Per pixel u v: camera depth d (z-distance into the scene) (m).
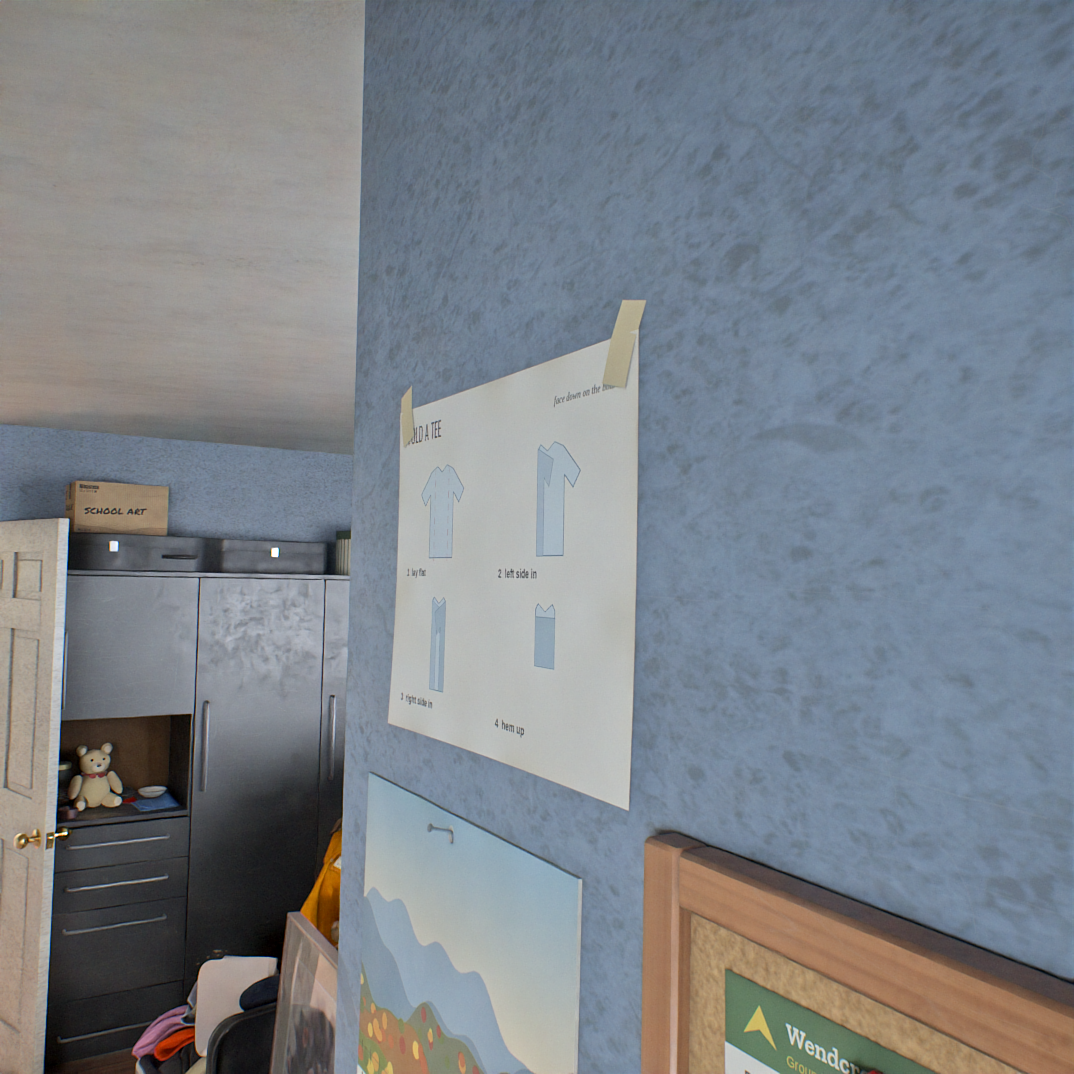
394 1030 0.638
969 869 0.287
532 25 0.536
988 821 0.282
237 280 1.938
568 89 0.501
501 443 0.547
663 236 0.426
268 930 3.995
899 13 0.321
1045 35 0.277
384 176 0.726
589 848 0.458
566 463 0.486
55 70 1.144
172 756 4.175
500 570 0.543
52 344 2.533
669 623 0.412
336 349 2.510
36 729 3.358
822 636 0.339
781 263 0.363
